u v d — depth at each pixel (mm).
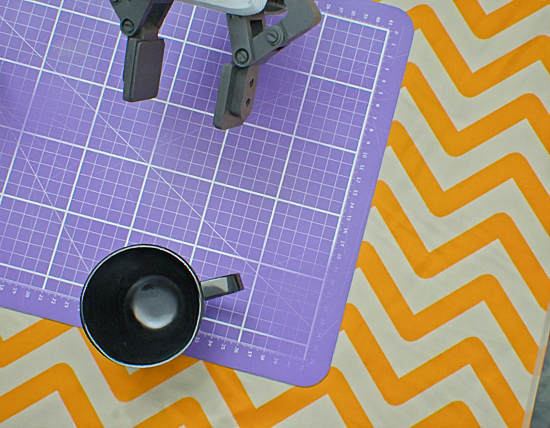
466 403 584
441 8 620
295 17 448
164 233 593
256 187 598
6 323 586
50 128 602
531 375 587
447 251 597
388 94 609
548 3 622
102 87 606
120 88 606
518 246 598
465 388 585
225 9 451
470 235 599
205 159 600
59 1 614
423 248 597
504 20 620
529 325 591
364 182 600
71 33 611
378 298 592
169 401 581
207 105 606
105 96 605
